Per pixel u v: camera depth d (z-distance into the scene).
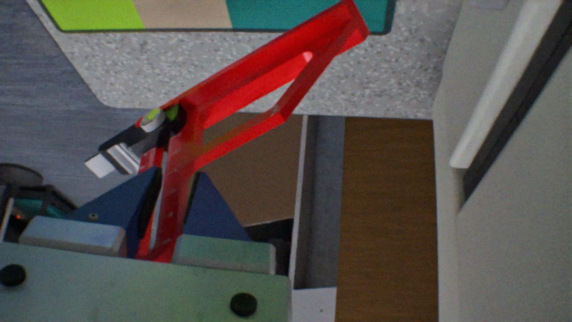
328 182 1.178
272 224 1.906
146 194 0.165
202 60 0.311
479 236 0.183
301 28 0.206
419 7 0.248
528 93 0.155
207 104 0.220
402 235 0.509
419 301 0.475
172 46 0.300
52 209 2.926
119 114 1.954
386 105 0.338
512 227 0.147
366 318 0.481
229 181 1.423
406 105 0.335
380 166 0.550
